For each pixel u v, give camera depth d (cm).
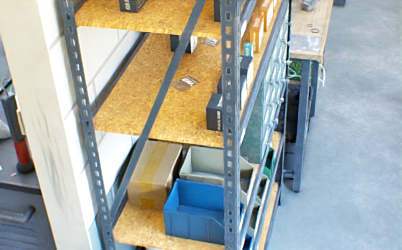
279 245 304.7
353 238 306.6
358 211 321.5
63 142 171.8
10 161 210.1
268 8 213.0
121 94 187.7
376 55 446.9
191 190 208.6
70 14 153.1
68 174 179.2
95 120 177.4
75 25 154.7
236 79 152.4
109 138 203.7
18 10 148.4
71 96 170.9
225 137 164.4
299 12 311.4
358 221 315.8
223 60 150.0
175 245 199.8
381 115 388.1
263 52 205.2
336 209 323.3
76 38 157.1
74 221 191.7
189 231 199.2
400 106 395.2
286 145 327.9
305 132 333.9
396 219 315.8
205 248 198.3
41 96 163.4
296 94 374.6
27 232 213.2
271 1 216.9
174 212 195.1
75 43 158.1
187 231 199.5
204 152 221.6
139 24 151.9
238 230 187.8
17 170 205.4
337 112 392.3
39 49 154.0
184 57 204.1
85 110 171.2
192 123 174.7
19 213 207.4
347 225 313.8
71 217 190.9
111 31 193.5
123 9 157.1
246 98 183.8
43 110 166.3
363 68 433.2
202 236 199.0
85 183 188.6
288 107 381.7
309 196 331.9
